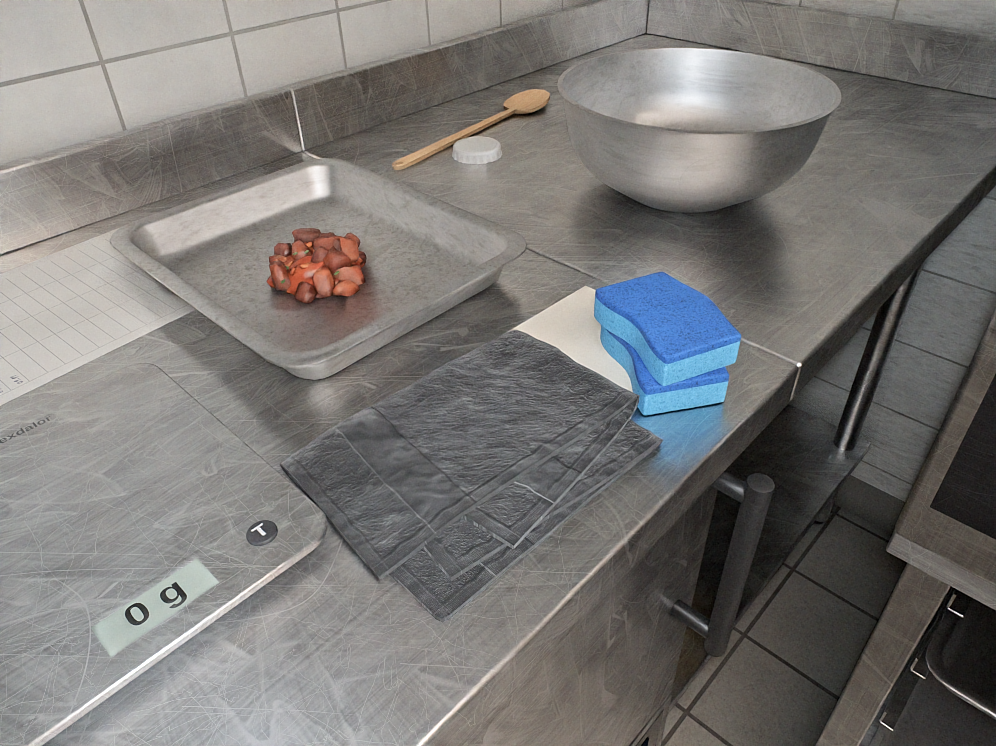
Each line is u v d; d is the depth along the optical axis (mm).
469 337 614
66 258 735
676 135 666
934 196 810
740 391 551
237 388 566
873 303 675
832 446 1454
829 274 683
